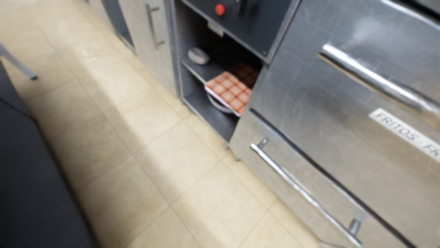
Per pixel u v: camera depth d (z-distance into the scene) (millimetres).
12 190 551
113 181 805
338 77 277
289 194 609
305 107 355
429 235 316
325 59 221
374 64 236
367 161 322
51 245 494
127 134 933
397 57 217
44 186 567
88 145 877
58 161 822
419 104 182
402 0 595
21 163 594
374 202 364
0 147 612
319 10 247
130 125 963
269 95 411
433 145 239
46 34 1253
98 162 840
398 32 205
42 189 562
